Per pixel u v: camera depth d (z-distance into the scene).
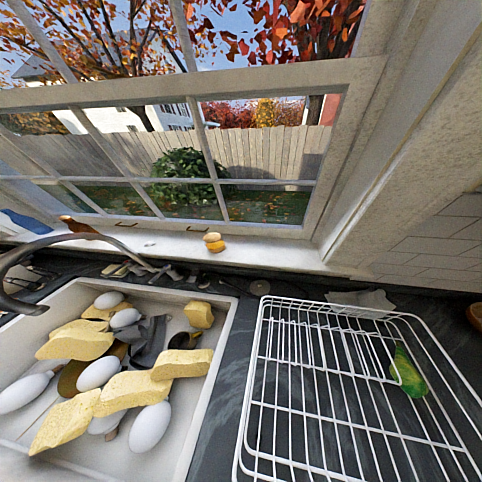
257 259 0.468
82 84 0.271
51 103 0.303
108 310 0.648
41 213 0.662
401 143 0.192
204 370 0.471
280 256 0.478
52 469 0.346
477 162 0.181
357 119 0.257
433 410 0.300
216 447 0.270
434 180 0.207
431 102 0.159
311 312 0.472
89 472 0.350
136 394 0.396
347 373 0.337
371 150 0.253
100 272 0.634
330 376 0.346
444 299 0.500
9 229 0.601
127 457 0.366
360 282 0.499
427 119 0.163
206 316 0.554
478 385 0.329
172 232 0.614
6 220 0.589
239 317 0.463
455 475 0.243
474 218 0.256
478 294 0.453
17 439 0.392
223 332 0.437
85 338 0.502
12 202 0.598
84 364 0.517
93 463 0.361
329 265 0.440
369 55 0.221
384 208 0.255
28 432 0.401
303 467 0.241
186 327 0.616
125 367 0.500
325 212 0.416
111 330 0.612
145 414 0.380
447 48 0.144
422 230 0.293
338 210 0.365
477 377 0.339
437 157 0.185
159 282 0.583
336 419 0.293
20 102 0.310
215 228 0.572
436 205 0.232
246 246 0.525
